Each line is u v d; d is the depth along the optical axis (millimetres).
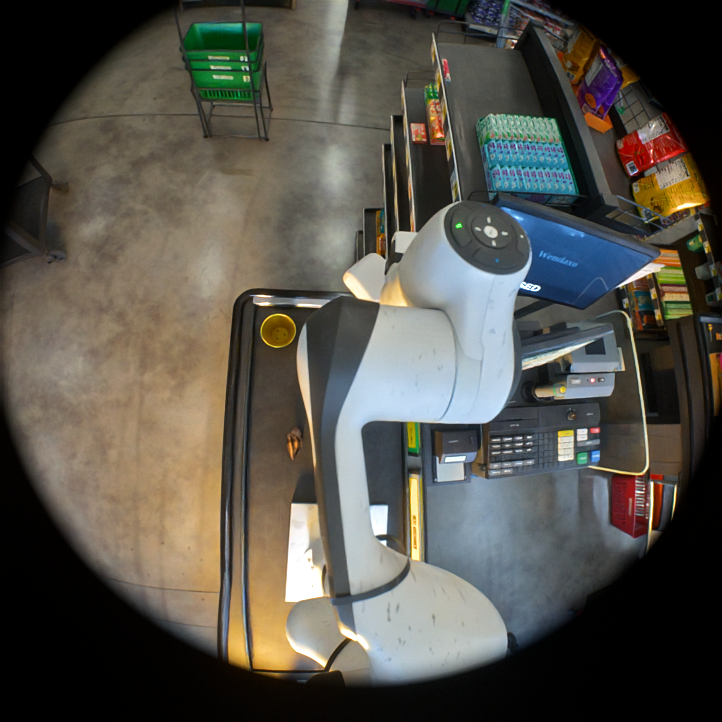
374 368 218
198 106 1865
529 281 723
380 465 953
